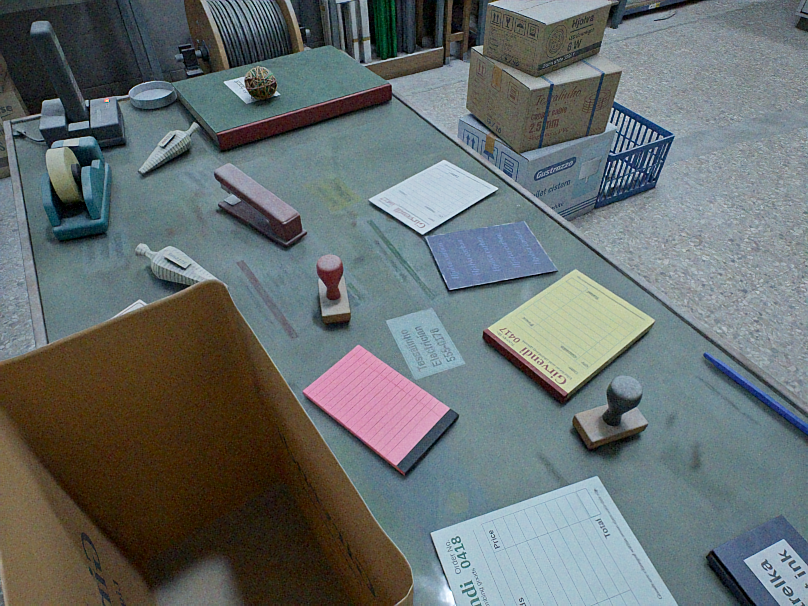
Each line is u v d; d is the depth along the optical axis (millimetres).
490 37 1759
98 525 340
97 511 345
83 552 283
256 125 836
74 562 262
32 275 633
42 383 269
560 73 1715
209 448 374
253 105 875
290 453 341
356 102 914
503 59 1759
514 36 1685
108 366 286
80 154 727
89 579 272
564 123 1792
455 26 3293
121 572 335
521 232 690
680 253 1996
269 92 867
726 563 395
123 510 363
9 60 2503
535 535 422
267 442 410
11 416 269
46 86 2638
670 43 3448
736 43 3452
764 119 2733
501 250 665
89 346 272
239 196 682
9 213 2155
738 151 2512
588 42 1762
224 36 2406
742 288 1867
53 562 237
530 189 1873
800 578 388
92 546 303
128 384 301
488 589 395
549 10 1658
